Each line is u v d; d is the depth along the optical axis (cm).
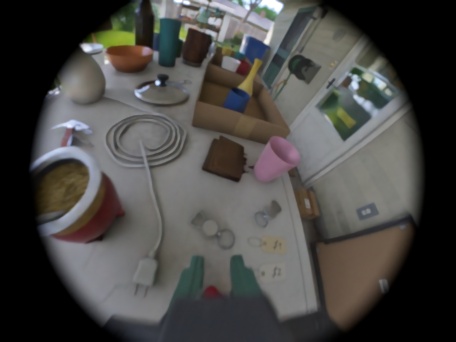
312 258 105.3
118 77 36.3
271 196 30.4
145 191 21.2
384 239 63.7
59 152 9.2
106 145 22.1
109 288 12.3
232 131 36.3
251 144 38.5
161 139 28.3
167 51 45.6
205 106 29.5
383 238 64.4
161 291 14.5
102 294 11.5
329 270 89.8
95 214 10.0
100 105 27.2
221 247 20.4
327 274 89.9
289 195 32.7
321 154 135.1
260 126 35.1
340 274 81.2
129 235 16.8
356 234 81.7
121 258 14.8
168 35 40.2
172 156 26.4
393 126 69.9
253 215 26.1
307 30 165.2
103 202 10.9
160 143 27.7
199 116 31.7
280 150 30.6
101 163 20.5
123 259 14.9
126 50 39.7
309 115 158.5
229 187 27.8
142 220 18.7
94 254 13.6
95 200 9.6
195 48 52.7
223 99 47.6
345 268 79.8
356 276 70.8
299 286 20.7
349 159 105.6
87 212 8.8
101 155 21.2
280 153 31.0
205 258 19.0
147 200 20.6
